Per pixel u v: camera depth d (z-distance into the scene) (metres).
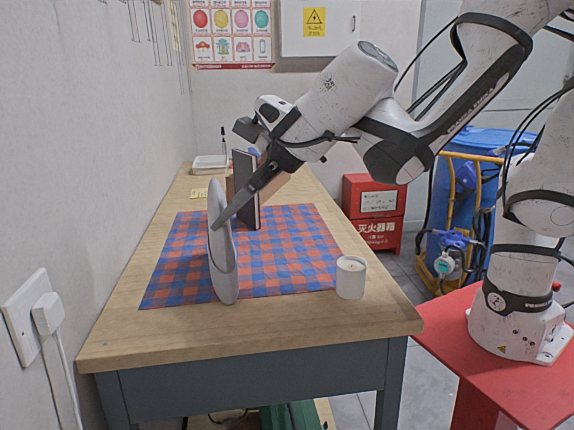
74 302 0.565
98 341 0.578
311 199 1.178
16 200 0.439
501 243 0.706
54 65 0.555
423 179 2.778
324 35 2.094
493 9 0.486
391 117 0.530
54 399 0.492
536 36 2.510
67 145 0.578
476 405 0.830
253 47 2.158
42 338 0.458
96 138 0.697
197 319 0.623
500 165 1.639
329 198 1.183
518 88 2.625
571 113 0.583
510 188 0.655
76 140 0.611
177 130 1.624
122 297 0.689
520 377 0.686
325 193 1.231
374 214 2.430
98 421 0.622
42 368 0.469
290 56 2.109
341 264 0.675
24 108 0.469
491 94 0.509
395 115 0.532
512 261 0.684
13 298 0.411
